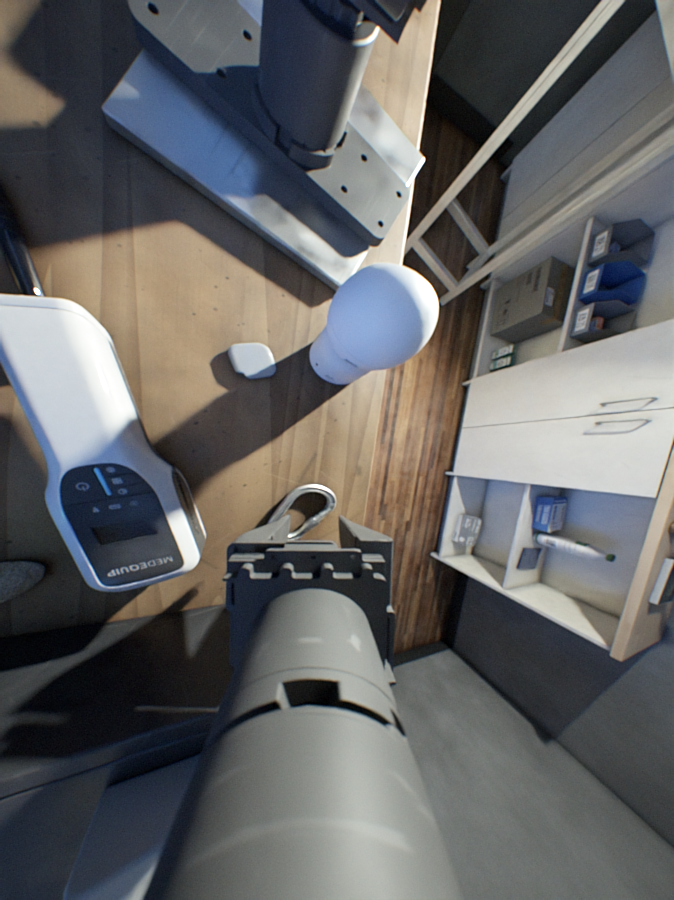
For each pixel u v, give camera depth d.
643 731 0.982
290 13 0.120
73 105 0.146
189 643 0.180
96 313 0.165
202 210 0.176
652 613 0.864
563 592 1.232
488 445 1.317
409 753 0.057
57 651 0.165
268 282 0.200
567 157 1.068
